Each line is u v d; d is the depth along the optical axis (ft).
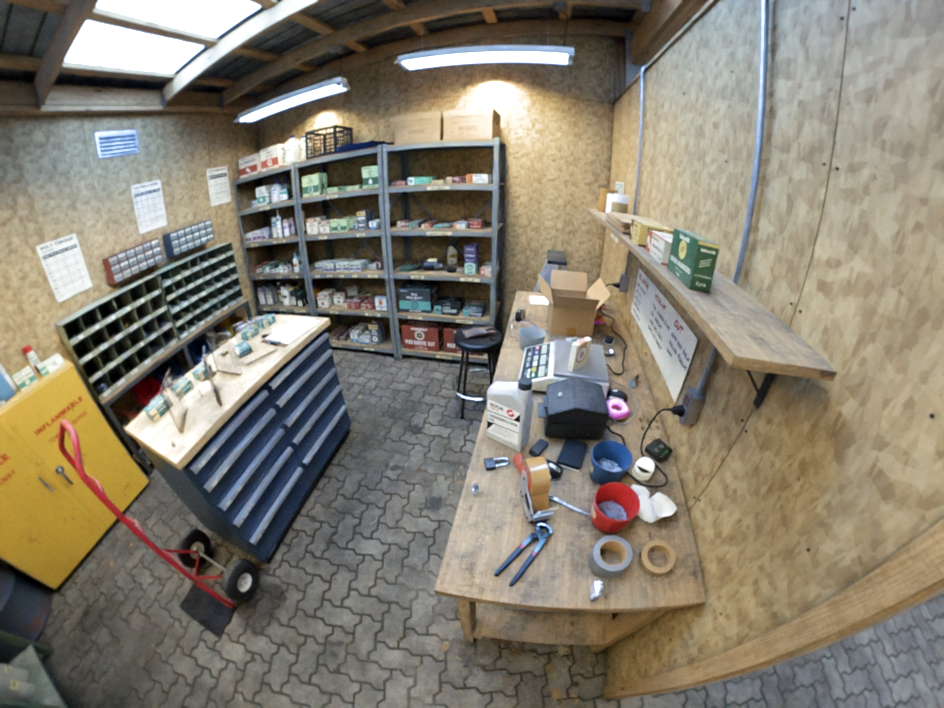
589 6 4.740
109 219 4.135
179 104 4.749
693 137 2.819
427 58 5.275
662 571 2.084
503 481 3.127
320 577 4.394
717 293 1.821
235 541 3.960
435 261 8.980
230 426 3.671
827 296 1.204
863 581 0.608
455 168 8.523
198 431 3.166
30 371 2.426
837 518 0.911
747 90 1.589
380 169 7.463
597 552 2.260
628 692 2.245
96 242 3.939
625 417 3.915
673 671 1.737
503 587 2.172
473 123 6.709
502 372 4.763
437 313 9.524
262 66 5.587
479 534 2.609
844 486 0.926
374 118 7.920
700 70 2.241
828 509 0.994
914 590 0.378
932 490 0.448
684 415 2.931
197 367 4.431
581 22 5.390
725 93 1.925
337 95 7.543
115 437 4.179
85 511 3.125
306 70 6.745
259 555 4.063
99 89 2.581
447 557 2.402
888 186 0.652
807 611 0.843
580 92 6.724
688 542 2.344
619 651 3.022
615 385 4.503
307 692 2.615
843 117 0.793
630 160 5.727
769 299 1.825
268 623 3.413
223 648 2.779
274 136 8.397
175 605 3.054
